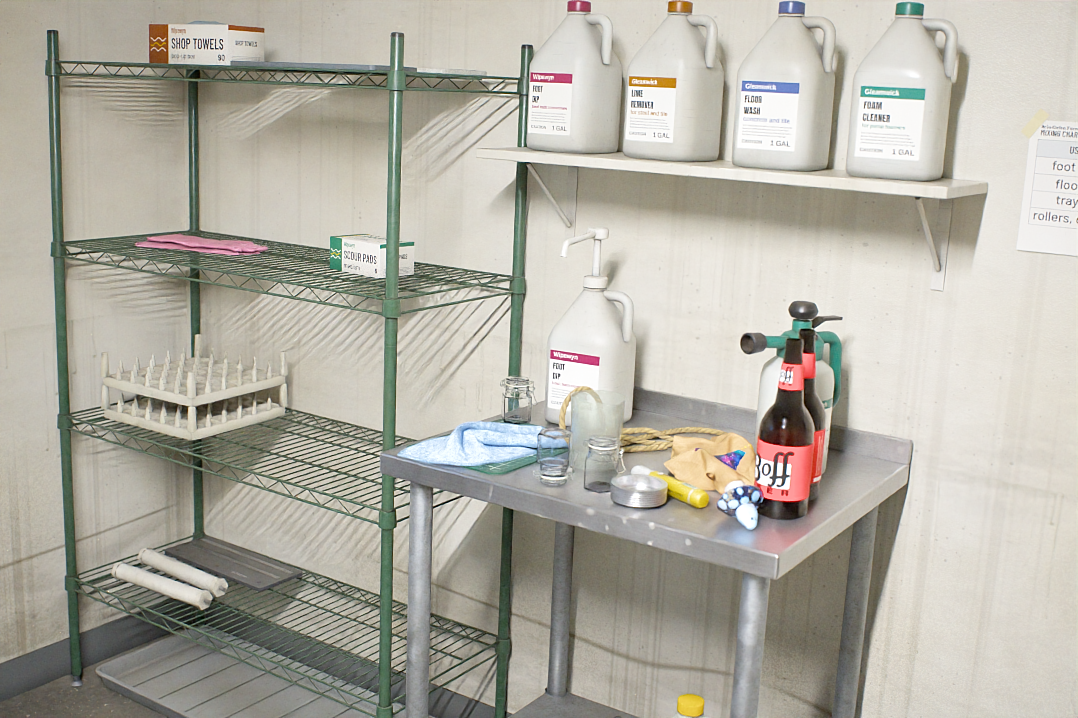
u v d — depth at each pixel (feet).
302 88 9.795
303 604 10.696
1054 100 6.694
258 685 10.444
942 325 7.232
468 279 8.555
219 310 10.732
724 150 7.845
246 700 10.178
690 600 8.489
